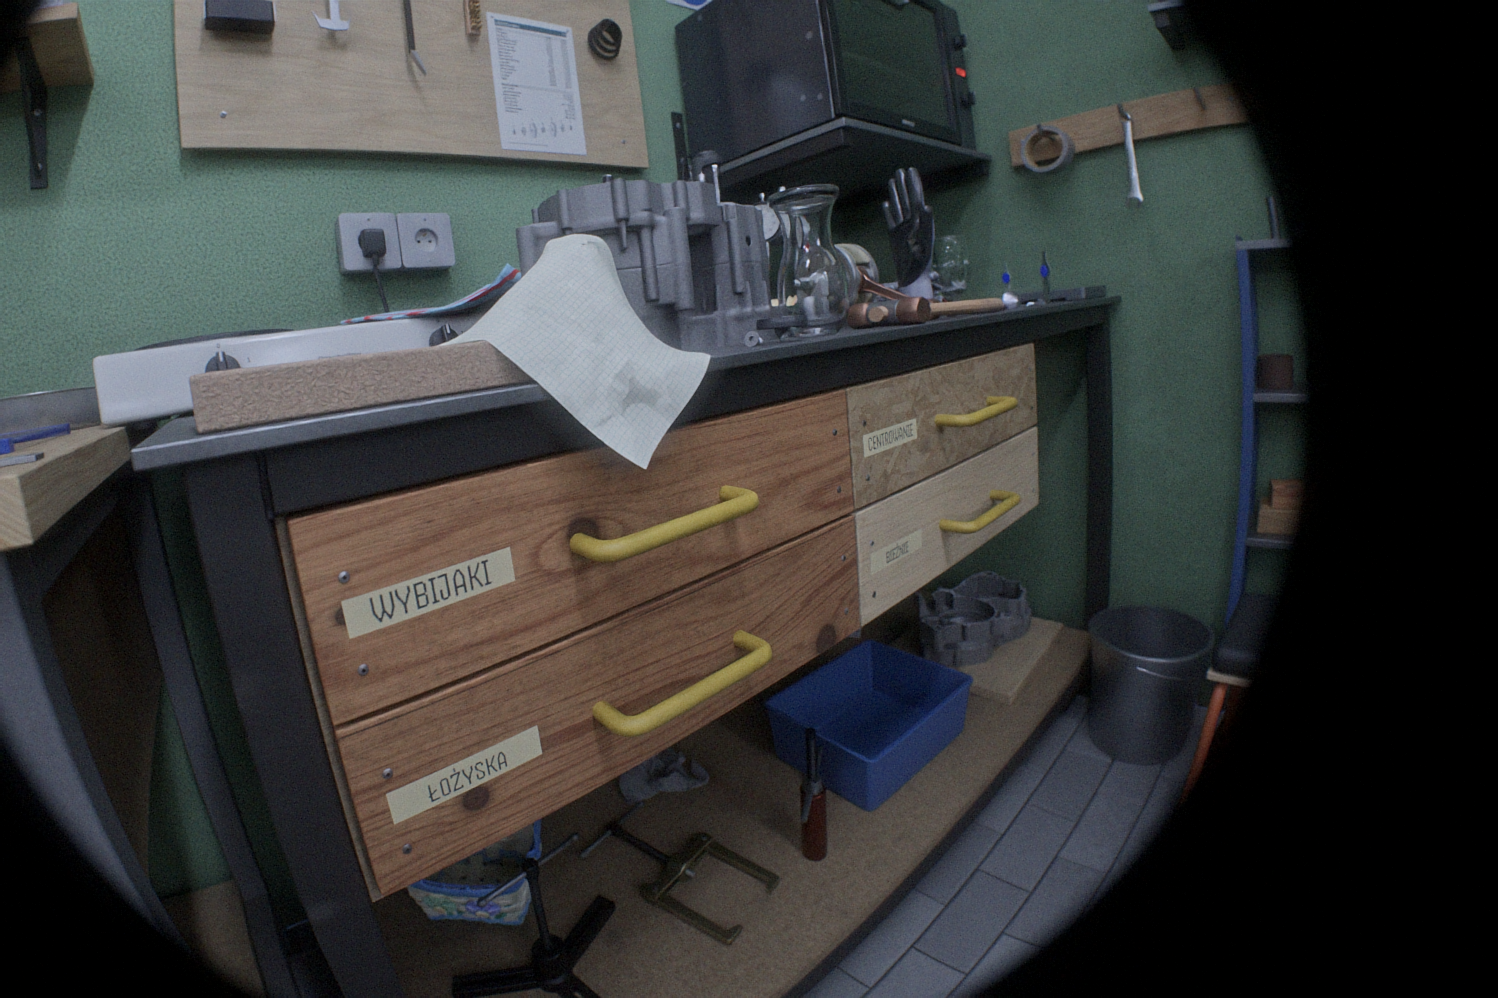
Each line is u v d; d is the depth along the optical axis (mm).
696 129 1303
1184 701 932
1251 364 855
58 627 394
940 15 1239
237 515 314
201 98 794
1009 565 1429
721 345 669
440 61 993
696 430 499
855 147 1122
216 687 845
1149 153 1053
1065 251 1226
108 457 423
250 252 868
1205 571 1066
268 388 319
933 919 796
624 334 450
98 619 514
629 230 599
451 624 384
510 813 408
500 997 628
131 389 527
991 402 797
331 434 323
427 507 374
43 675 240
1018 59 1223
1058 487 1311
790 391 565
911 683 1091
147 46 770
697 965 652
